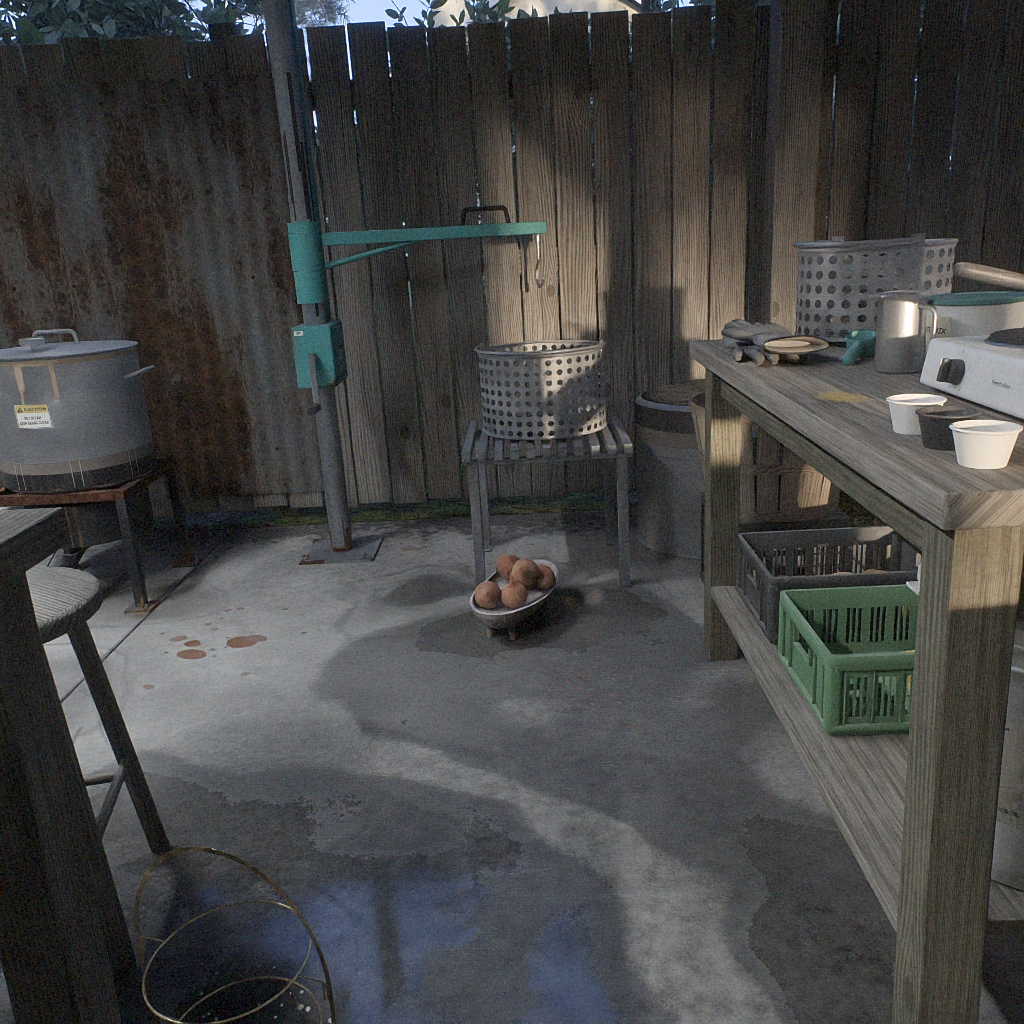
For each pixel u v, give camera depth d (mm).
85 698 2286
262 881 1583
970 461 944
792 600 1775
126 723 2150
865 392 1387
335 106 3250
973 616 945
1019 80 3206
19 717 886
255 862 1633
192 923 1497
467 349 3488
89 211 3349
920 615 1010
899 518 1110
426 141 3276
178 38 3191
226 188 3316
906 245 1773
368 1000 1323
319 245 2950
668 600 2664
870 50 3184
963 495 867
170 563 3253
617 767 1849
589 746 1930
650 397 3045
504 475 3634
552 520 3480
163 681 2349
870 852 1263
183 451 3591
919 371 1539
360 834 1689
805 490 2373
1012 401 1127
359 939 1437
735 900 1472
